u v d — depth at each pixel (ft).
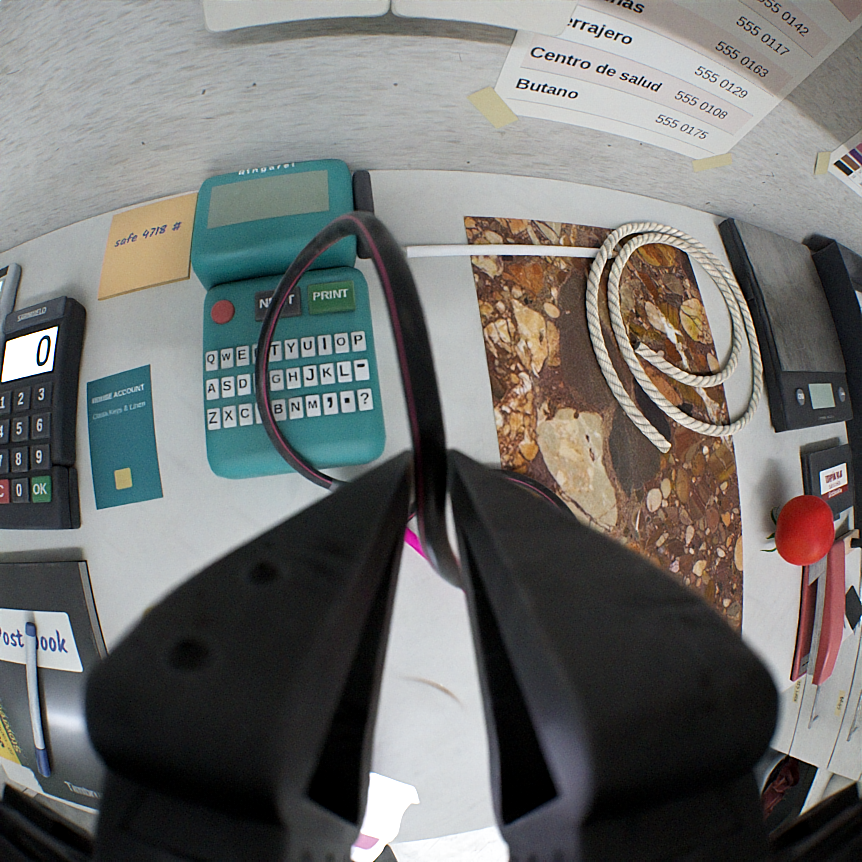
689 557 0.939
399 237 0.940
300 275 0.561
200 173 0.838
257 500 0.814
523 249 0.957
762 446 1.035
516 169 1.010
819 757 1.993
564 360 0.953
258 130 0.753
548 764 0.175
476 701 0.820
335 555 0.169
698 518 0.958
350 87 0.683
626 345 0.956
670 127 0.786
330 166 0.765
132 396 0.794
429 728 0.796
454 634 0.835
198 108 0.633
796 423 0.982
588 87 0.694
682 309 1.040
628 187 1.072
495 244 0.970
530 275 0.972
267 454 0.726
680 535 0.942
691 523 0.952
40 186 0.629
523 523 0.196
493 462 0.898
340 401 0.756
